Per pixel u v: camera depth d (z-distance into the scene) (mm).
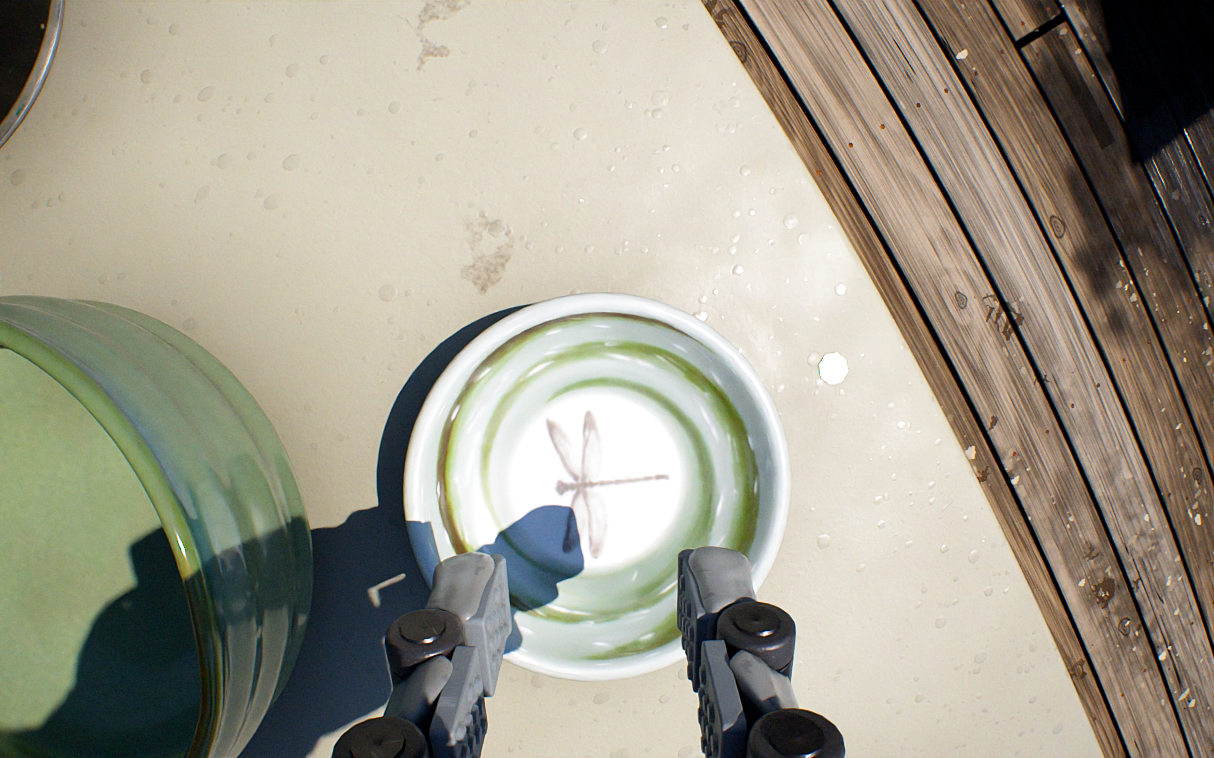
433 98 190
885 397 212
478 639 120
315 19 184
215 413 142
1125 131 1191
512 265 195
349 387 190
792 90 1099
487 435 186
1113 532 1213
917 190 1125
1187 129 1207
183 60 180
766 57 1081
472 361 172
